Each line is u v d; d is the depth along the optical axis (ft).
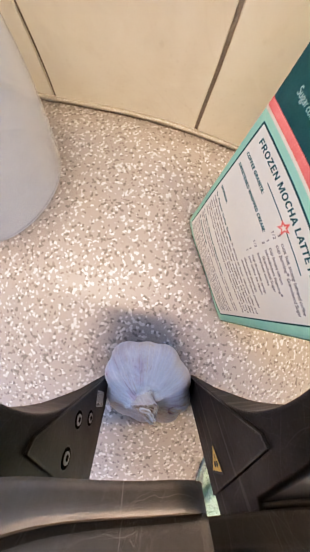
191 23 0.299
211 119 0.500
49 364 0.448
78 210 0.496
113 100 0.501
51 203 0.488
